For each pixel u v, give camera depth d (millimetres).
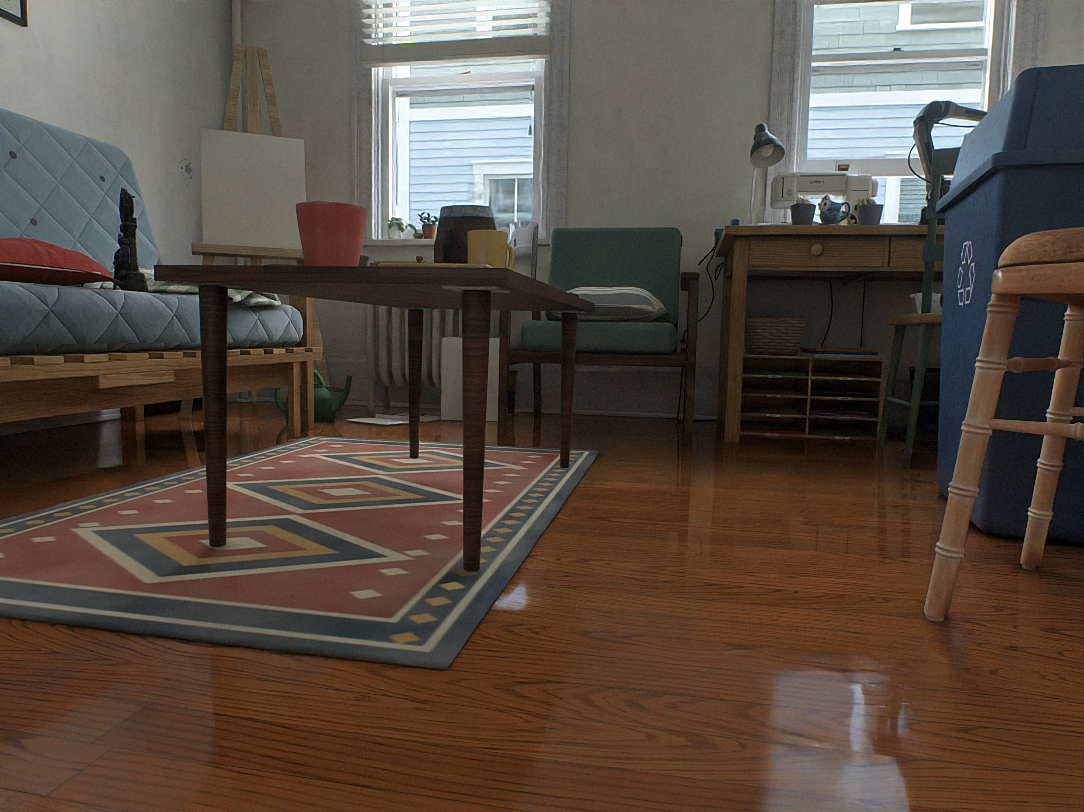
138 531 1251
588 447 2324
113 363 1592
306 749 621
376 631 859
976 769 609
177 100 3084
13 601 921
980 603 1001
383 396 3400
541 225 3228
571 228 2947
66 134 2286
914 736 659
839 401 2940
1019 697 737
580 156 3185
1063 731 670
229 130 2921
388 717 676
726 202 3088
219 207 2872
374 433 2536
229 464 1883
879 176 3005
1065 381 1080
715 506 1550
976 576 1117
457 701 709
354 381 3478
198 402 3164
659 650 834
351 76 3326
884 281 2999
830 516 1482
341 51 3345
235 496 1528
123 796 551
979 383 890
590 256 2906
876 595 1026
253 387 2271
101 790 557
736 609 965
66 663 765
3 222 1966
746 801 563
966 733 665
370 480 1722
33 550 1131
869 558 1201
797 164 3032
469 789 572
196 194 3234
